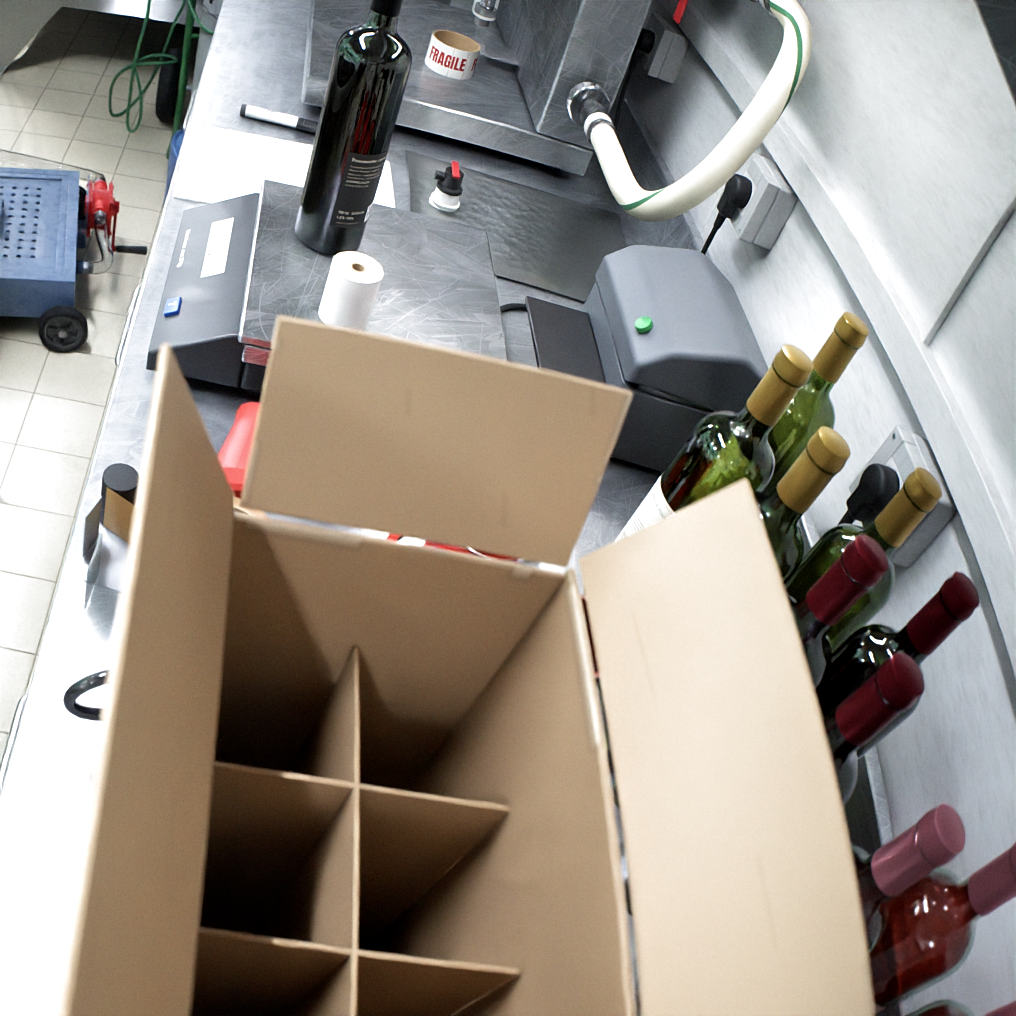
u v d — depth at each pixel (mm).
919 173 630
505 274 1088
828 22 759
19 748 697
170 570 309
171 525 315
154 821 271
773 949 256
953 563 596
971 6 545
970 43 546
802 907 253
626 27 1047
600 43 1079
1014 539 509
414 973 393
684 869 295
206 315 896
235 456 818
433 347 351
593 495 375
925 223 629
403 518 393
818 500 814
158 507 305
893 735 652
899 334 661
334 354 358
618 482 904
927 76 600
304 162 1198
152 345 901
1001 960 457
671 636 338
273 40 1440
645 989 287
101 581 783
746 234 925
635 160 1266
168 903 274
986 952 476
